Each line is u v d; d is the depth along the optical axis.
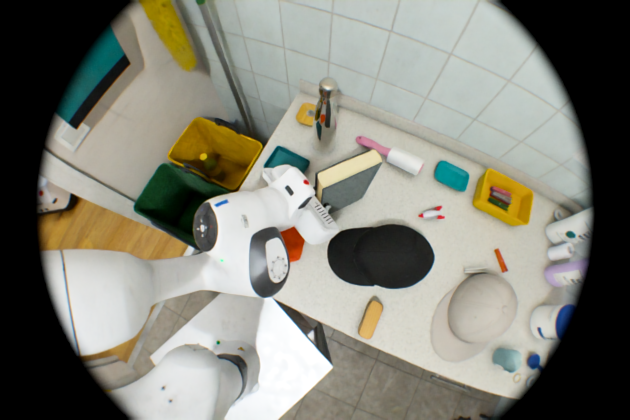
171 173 0.962
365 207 0.712
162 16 0.580
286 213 0.426
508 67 0.465
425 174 0.747
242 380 0.541
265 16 0.625
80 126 0.582
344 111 0.815
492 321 0.521
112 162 0.740
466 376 0.573
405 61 0.581
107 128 0.673
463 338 0.580
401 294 0.639
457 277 0.653
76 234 1.579
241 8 0.627
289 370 0.670
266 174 0.510
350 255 0.628
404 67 0.598
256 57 0.789
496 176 0.704
